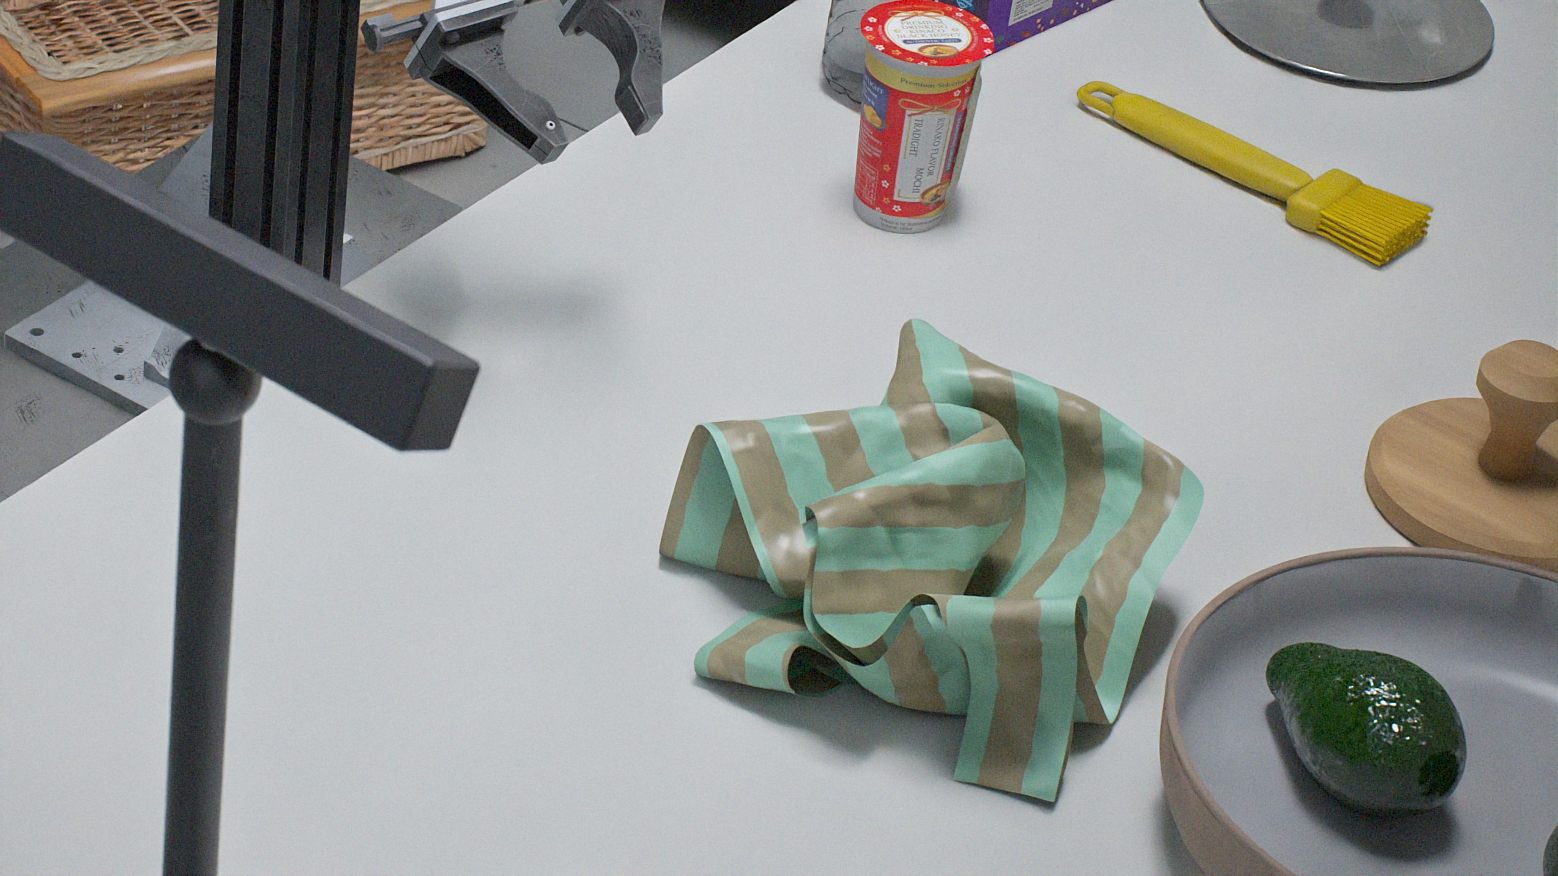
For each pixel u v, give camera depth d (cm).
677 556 175.9
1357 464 188.6
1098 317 197.9
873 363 192.4
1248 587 168.6
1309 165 213.1
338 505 178.3
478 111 178.5
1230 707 168.4
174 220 110.0
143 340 237.9
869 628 167.1
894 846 161.4
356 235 252.2
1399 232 204.0
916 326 178.8
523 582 174.6
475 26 177.2
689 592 175.1
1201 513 183.9
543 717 166.6
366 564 174.7
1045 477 176.4
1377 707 159.9
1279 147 214.5
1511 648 172.5
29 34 326.0
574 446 184.0
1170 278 201.7
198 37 328.0
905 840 161.8
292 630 170.2
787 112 213.0
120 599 171.0
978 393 174.8
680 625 172.9
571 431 185.1
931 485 167.9
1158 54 222.4
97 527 175.3
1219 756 165.9
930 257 201.4
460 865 158.0
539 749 164.7
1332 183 207.8
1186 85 219.6
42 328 238.1
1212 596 178.3
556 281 196.2
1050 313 197.8
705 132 210.3
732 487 174.7
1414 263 205.2
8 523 175.0
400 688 167.4
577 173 205.5
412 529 177.3
